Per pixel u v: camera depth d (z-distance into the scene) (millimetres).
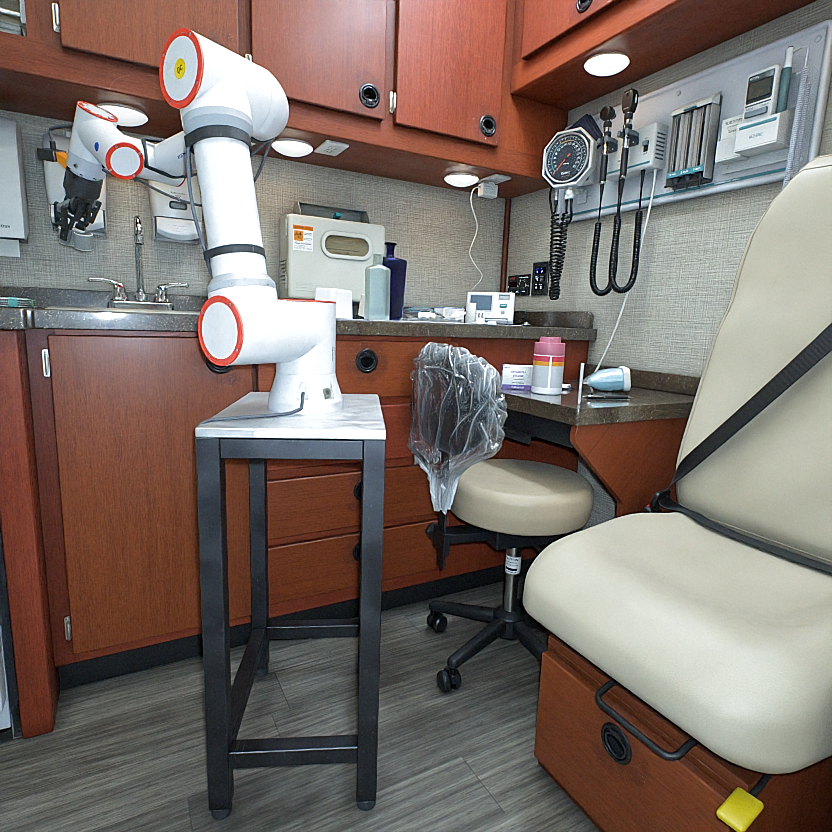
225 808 979
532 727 1237
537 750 1101
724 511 1199
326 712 1261
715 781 779
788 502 1082
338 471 1492
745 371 1192
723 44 1409
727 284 1432
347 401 1186
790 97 1259
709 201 1464
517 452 1792
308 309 998
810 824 869
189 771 1085
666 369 1606
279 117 990
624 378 1495
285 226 1703
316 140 1563
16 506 1071
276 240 1797
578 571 995
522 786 1078
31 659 1129
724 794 757
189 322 1219
